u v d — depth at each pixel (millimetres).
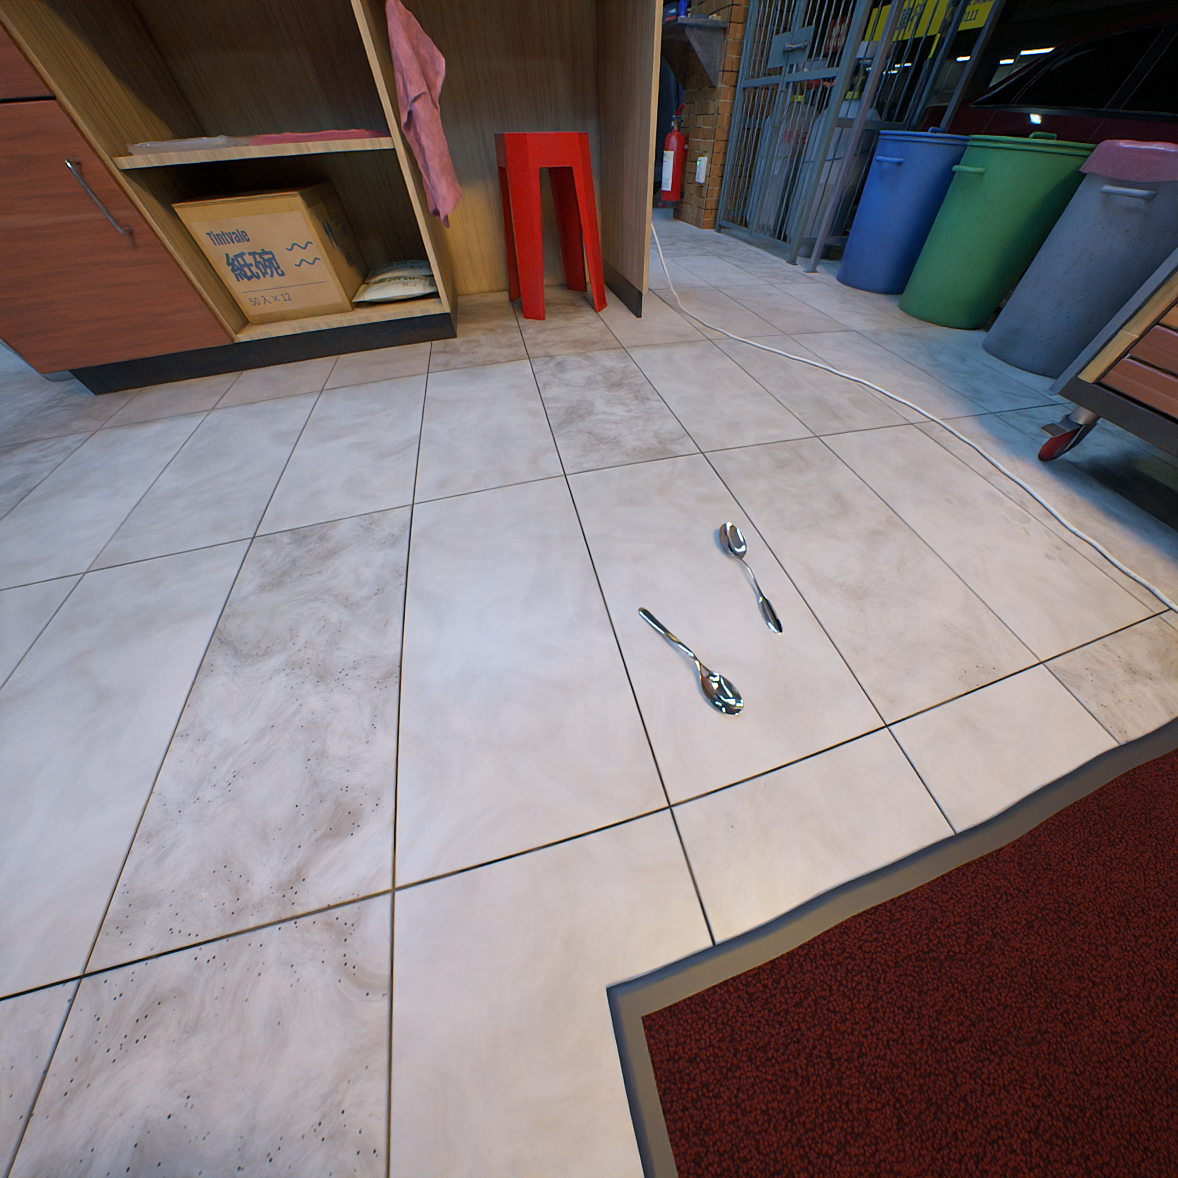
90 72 648
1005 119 2501
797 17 1427
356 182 1116
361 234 1218
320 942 315
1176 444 557
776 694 465
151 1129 244
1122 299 890
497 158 1042
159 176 777
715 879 351
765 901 340
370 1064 271
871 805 388
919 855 355
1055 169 944
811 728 439
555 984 304
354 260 1126
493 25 947
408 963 309
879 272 1507
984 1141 243
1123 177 789
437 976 305
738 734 436
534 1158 244
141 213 729
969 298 1236
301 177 1071
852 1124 250
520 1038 283
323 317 1016
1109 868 342
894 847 364
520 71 1028
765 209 1924
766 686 471
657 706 456
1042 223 1043
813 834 373
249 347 1014
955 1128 247
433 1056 275
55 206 676
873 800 391
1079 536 641
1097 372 624
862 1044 276
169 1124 246
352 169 1091
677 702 459
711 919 332
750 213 2036
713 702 450
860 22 1213
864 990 296
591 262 1190
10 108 577
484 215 1274
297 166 1050
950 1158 239
